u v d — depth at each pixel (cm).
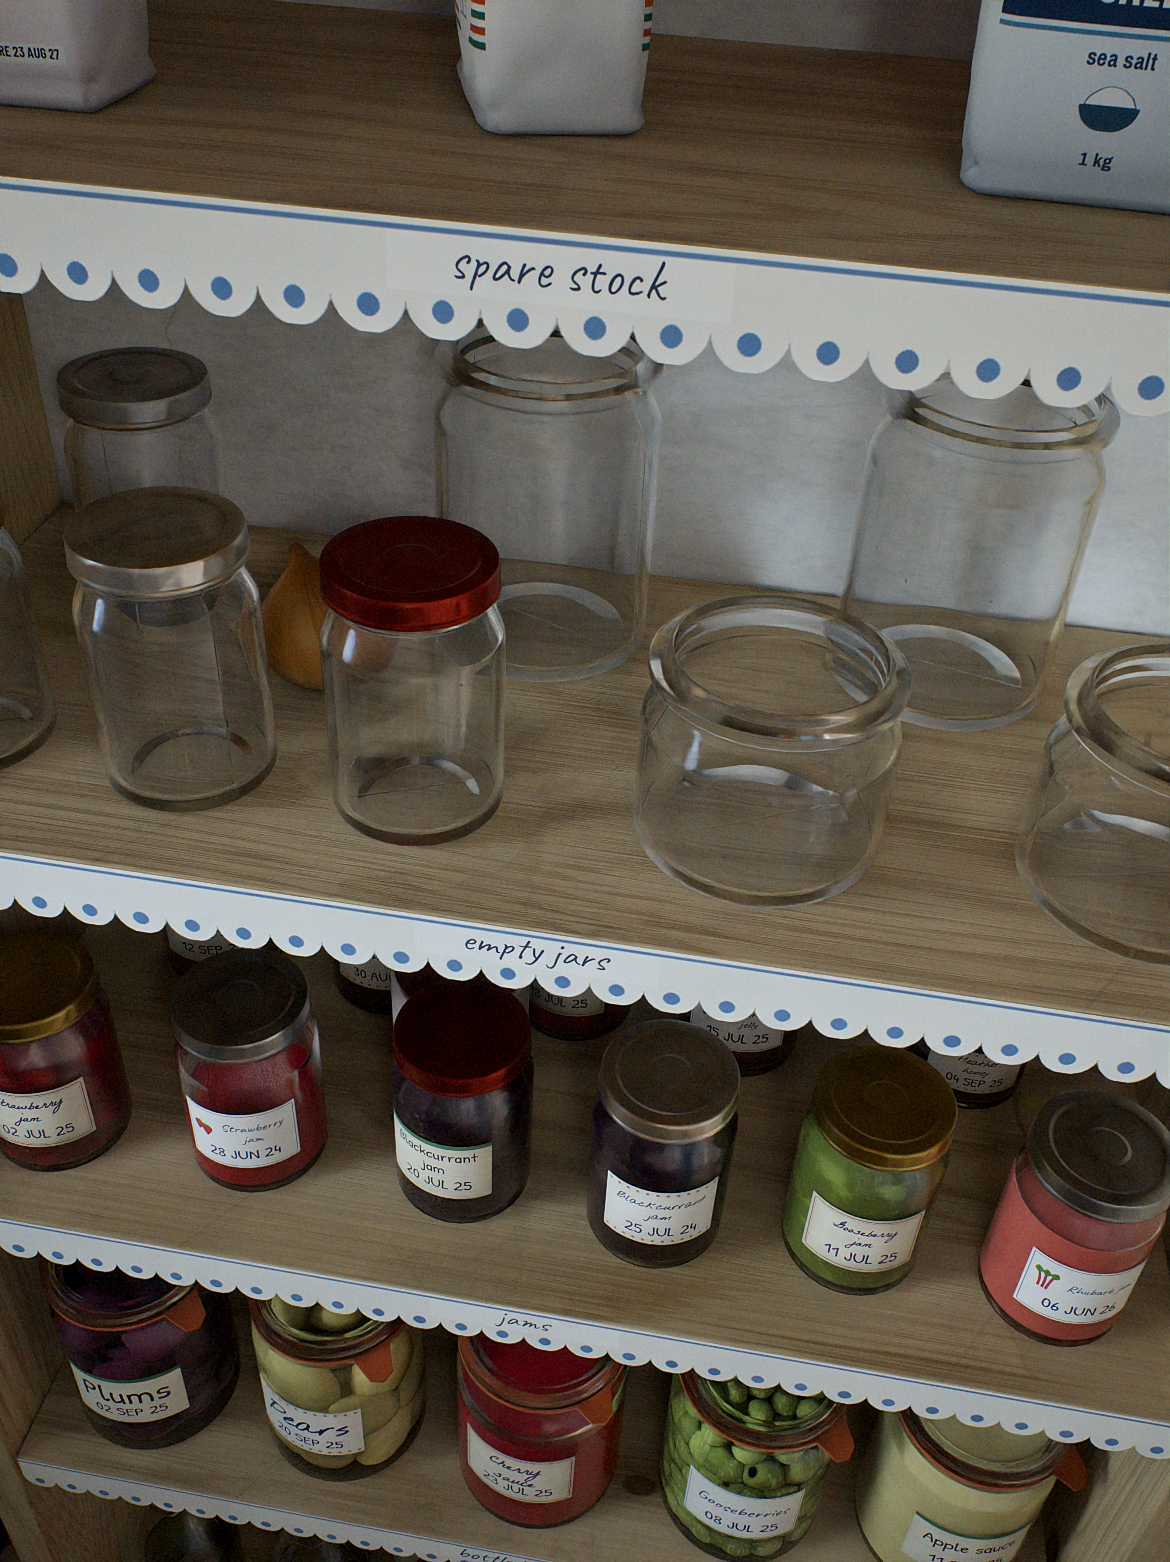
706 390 72.4
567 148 46.3
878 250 39.3
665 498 76.5
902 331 39.4
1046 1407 70.3
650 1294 73.6
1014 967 55.6
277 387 76.2
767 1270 75.1
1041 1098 85.3
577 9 44.4
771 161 46.2
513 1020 72.3
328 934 57.9
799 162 46.3
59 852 58.2
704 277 39.4
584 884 58.2
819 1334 72.3
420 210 40.2
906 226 41.3
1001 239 40.7
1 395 74.2
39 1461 93.0
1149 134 41.6
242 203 40.2
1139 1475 76.8
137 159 42.8
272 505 80.7
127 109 47.4
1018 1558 91.2
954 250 39.7
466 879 58.1
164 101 48.5
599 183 43.2
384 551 55.0
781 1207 78.2
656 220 40.5
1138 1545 76.3
